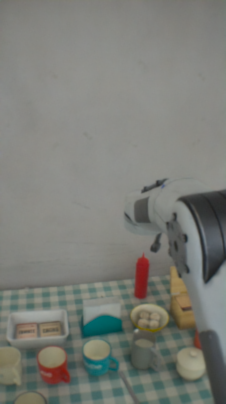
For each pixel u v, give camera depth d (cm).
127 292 146.4
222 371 30.0
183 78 129.6
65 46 117.2
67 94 124.2
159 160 141.5
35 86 120.9
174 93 131.4
